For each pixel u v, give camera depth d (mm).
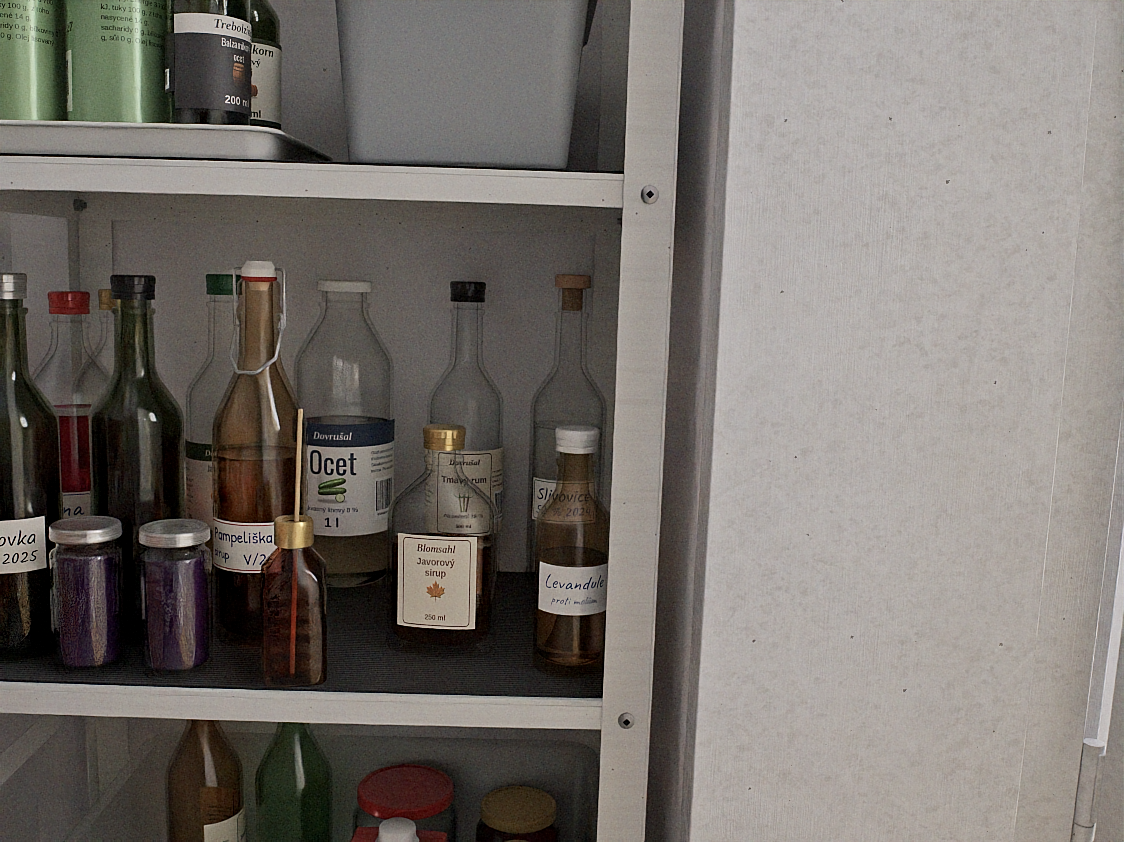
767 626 619
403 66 640
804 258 588
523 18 635
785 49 571
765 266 588
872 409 602
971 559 616
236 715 680
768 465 605
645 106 627
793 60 572
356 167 631
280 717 681
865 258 589
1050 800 654
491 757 1003
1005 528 614
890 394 601
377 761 1001
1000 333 597
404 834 808
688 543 677
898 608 620
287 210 914
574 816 1006
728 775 632
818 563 614
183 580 679
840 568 615
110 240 916
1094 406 618
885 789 636
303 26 902
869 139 579
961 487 610
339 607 846
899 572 616
